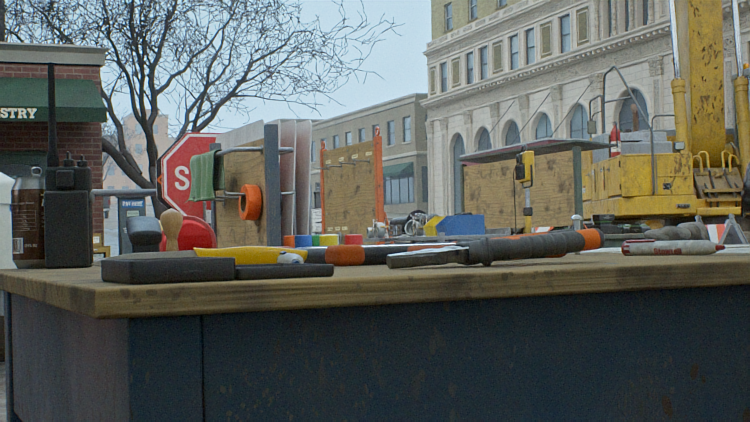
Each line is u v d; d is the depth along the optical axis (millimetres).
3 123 14100
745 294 942
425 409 819
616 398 886
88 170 1452
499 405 844
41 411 1187
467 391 833
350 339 797
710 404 924
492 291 810
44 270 1334
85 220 1436
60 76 14402
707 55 14747
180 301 718
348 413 794
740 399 936
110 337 812
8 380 1456
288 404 777
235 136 5179
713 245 1123
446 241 8784
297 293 750
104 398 839
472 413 834
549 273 830
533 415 855
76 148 14454
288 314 779
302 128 4982
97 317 698
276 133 3912
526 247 939
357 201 8925
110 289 701
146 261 735
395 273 821
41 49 14312
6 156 14197
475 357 837
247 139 5003
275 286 744
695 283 884
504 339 847
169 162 5520
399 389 811
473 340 837
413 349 817
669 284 874
